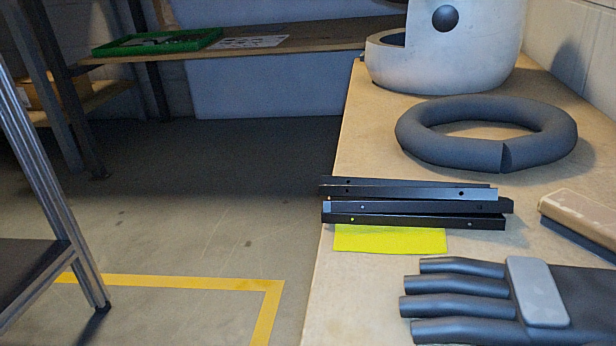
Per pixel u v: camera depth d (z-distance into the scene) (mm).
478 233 434
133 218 1348
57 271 839
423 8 743
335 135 1792
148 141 1924
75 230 890
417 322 317
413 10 754
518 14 749
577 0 762
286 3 1785
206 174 1577
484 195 422
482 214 443
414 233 442
